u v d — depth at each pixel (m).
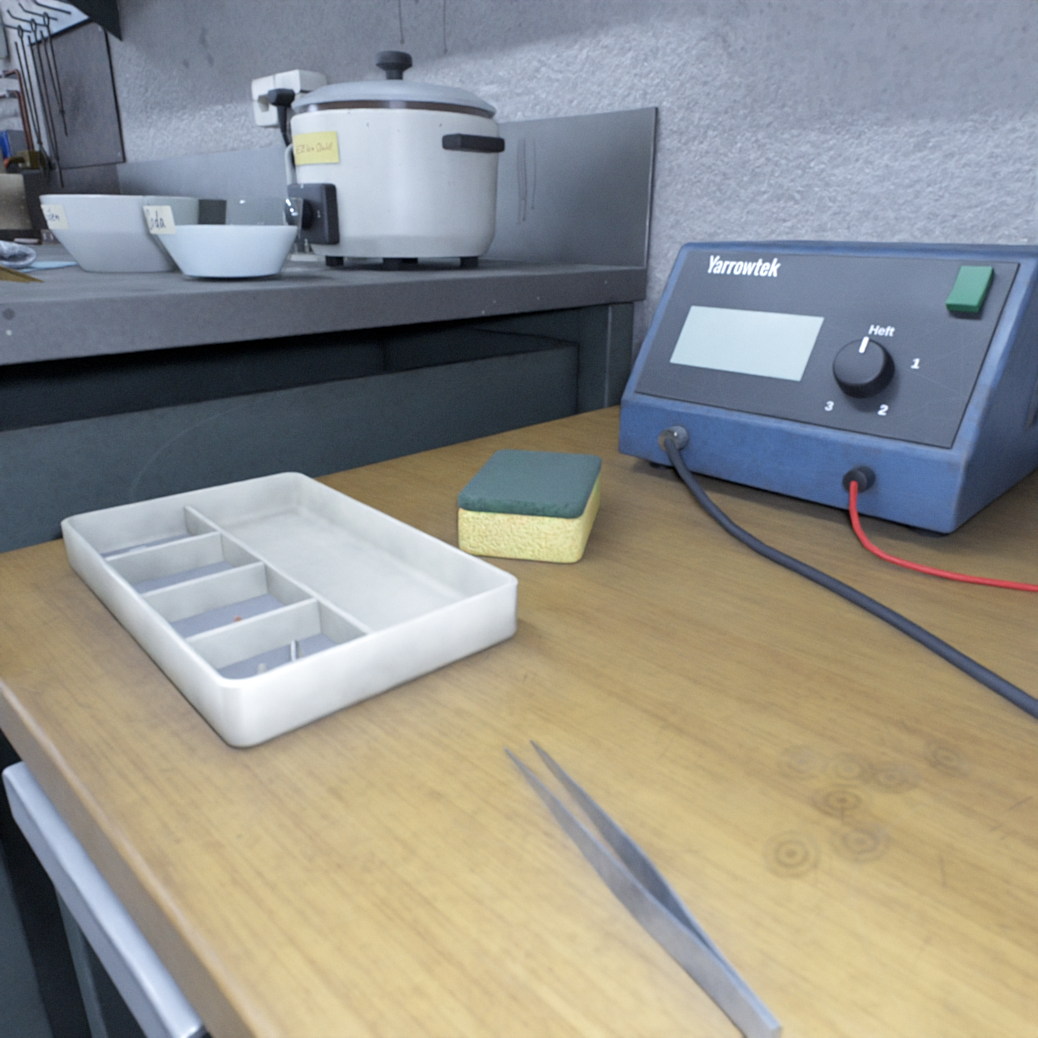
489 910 0.201
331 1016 0.174
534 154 0.866
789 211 0.696
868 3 0.614
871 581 0.388
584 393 0.831
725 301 0.512
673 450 0.497
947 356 0.419
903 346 0.435
